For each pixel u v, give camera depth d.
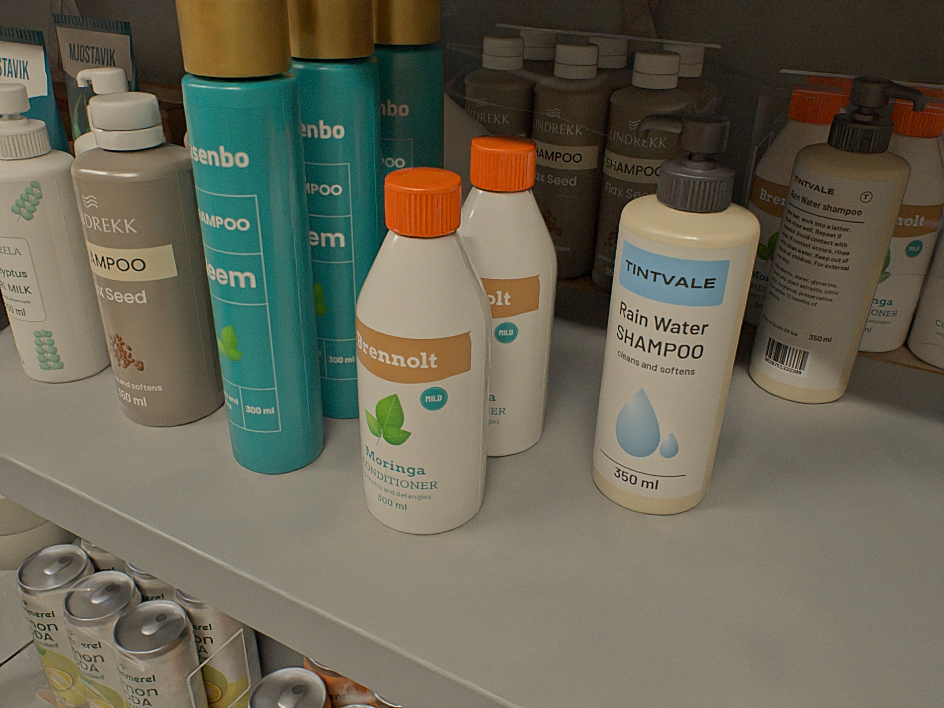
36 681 0.734
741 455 0.440
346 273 0.417
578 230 0.623
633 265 0.345
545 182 0.610
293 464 0.413
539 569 0.358
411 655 0.315
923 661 0.318
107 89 0.475
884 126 0.421
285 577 0.350
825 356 0.470
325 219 0.403
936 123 0.486
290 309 0.376
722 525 0.388
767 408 0.483
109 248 0.398
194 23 0.315
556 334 0.562
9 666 0.748
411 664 0.316
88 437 0.438
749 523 0.390
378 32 0.414
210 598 0.374
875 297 0.526
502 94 0.603
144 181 0.385
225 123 0.328
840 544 0.378
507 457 0.432
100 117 0.382
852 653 0.321
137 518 0.381
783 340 0.477
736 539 0.379
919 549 0.376
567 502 0.400
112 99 0.386
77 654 0.632
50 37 1.076
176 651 0.601
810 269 0.451
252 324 0.371
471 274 0.337
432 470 0.357
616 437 0.383
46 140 0.444
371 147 0.397
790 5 0.658
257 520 0.382
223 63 0.319
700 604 0.342
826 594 0.349
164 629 0.610
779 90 0.688
